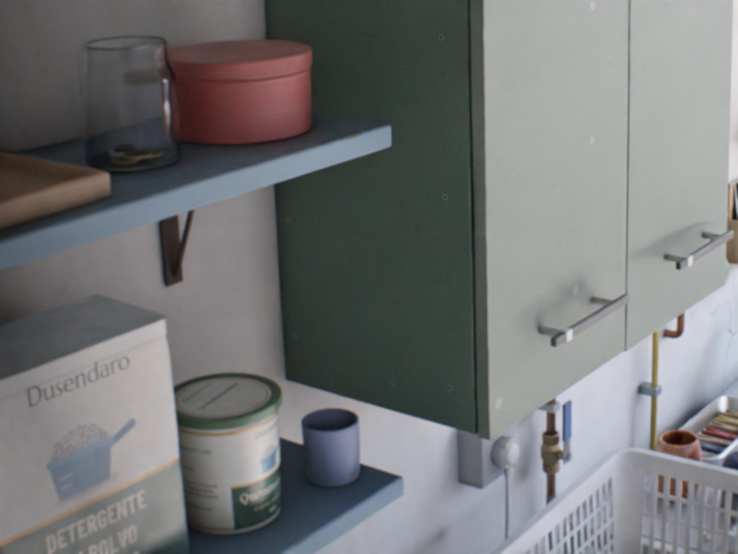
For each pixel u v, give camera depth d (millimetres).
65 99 1169
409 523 1720
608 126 1460
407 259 1338
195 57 1156
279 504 1237
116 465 1058
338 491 1282
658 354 2233
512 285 1330
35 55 1135
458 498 1815
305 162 1131
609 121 1461
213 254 1355
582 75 1397
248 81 1135
